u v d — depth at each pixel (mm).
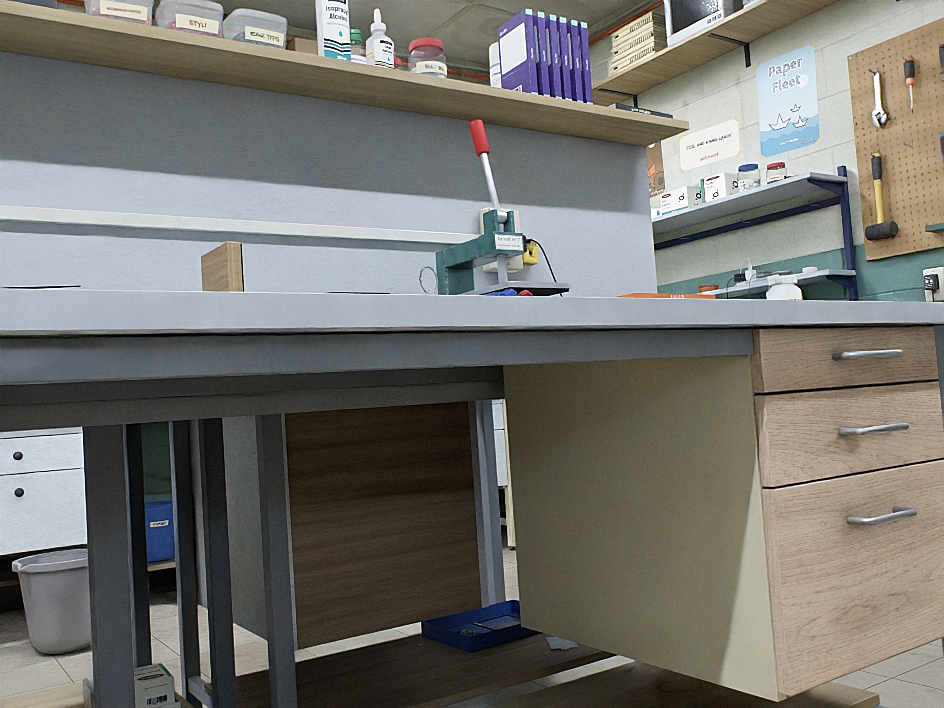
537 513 1501
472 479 1721
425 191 1586
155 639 2823
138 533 1870
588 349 960
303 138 1461
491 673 1722
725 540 1162
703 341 1064
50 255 1230
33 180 1226
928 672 2021
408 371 1475
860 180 3285
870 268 3294
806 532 1129
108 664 1231
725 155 3845
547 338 929
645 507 1284
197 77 1358
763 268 3696
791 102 3558
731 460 1150
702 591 1198
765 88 3662
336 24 1420
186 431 1935
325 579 1534
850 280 3324
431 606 1647
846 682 1992
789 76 3562
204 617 3091
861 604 1181
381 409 1622
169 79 1344
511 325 857
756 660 1125
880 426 1181
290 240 1433
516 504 1551
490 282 1650
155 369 702
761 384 1110
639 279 1869
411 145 1578
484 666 1770
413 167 1576
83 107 1271
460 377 1532
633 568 1309
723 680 1171
